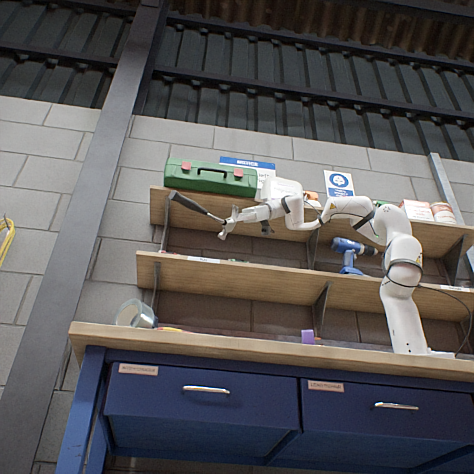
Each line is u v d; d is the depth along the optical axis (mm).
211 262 1656
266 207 1715
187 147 2378
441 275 2095
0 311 1670
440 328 1914
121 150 2290
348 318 1876
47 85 2867
